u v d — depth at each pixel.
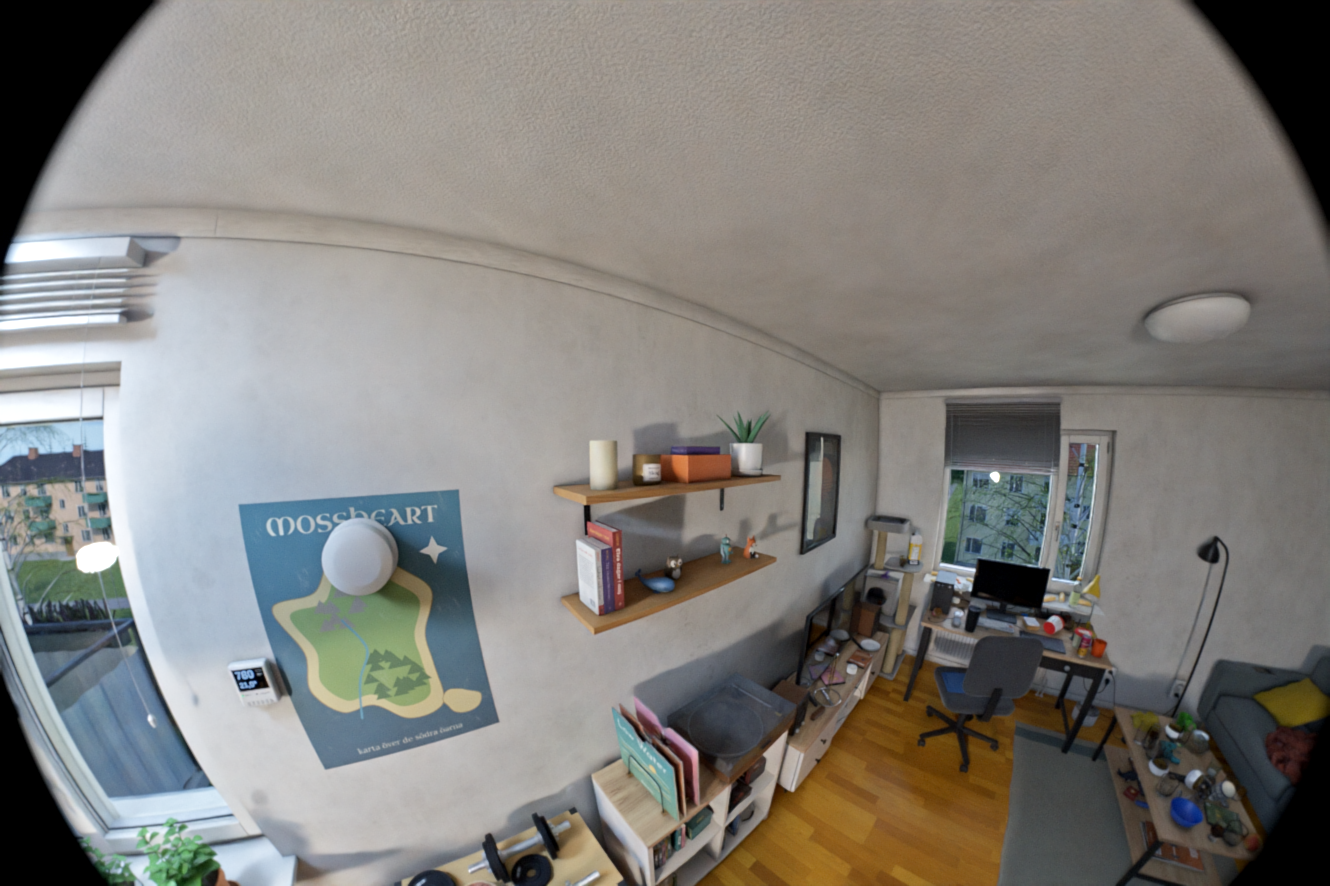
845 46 0.211
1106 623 1.255
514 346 0.754
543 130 0.361
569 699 0.899
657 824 0.731
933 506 2.378
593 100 0.318
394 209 0.456
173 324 0.244
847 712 1.789
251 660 0.357
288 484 0.441
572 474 0.888
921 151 0.344
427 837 0.558
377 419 0.561
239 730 0.310
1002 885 0.536
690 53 0.249
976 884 0.595
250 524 0.386
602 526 0.857
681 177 0.496
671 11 0.194
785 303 1.069
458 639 0.689
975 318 0.922
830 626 1.714
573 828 0.781
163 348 0.237
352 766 0.472
